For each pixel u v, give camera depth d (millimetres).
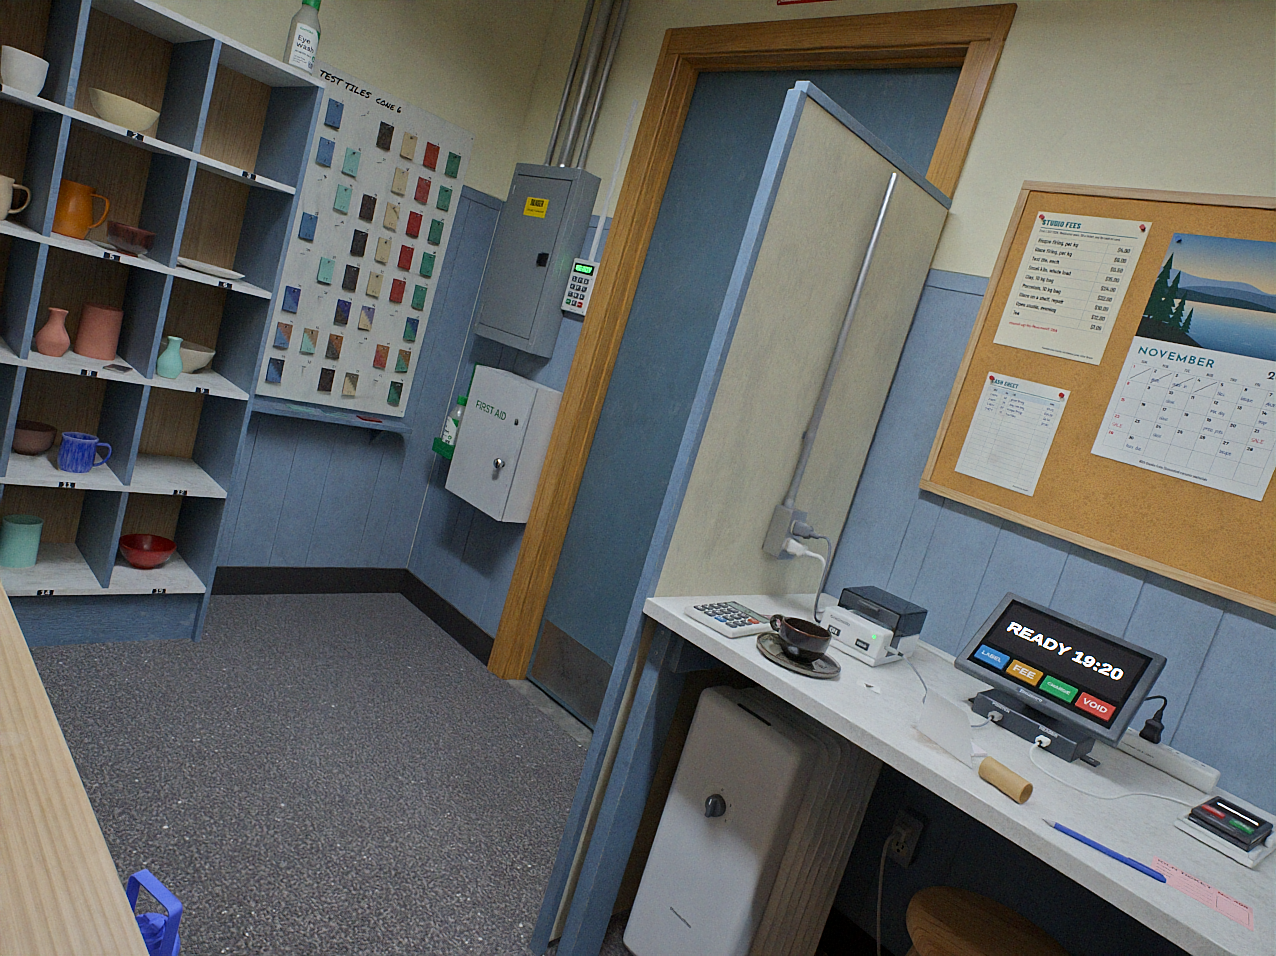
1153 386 1543
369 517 3053
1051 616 1461
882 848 1833
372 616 2942
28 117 2042
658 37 2553
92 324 2123
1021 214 1733
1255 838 1147
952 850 1730
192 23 1935
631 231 2552
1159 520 1518
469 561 2961
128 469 2132
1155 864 1049
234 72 2309
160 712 2019
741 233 2360
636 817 1609
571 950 1599
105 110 1959
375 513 3066
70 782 430
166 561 2458
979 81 1820
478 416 2765
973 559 1756
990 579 1728
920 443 1859
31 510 2298
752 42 2275
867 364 1798
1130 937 1506
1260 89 1490
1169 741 1491
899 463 1889
